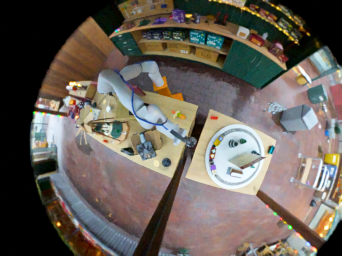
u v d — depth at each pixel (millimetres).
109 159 1643
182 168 969
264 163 923
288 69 744
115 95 771
